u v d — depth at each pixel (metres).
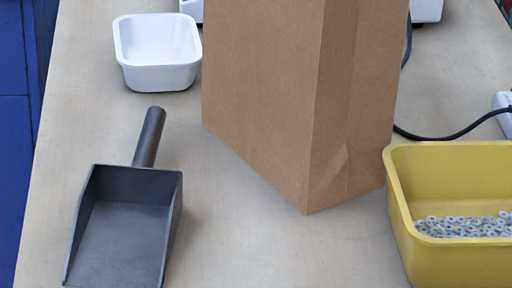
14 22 1.763
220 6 1.079
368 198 1.086
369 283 0.975
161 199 1.054
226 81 1.115
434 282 0.953
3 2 1.742
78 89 1.243
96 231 1.019
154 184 1.045
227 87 1.117
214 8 1.092
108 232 1.018
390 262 1.001
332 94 1.000
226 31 1.083
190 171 1.112
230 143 1.148
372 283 0.975
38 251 0.993
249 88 1.076
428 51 1.358
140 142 1.079
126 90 1.245
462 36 1.397
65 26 1.374
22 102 1.848
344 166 1.057
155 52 1.319
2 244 2.015
